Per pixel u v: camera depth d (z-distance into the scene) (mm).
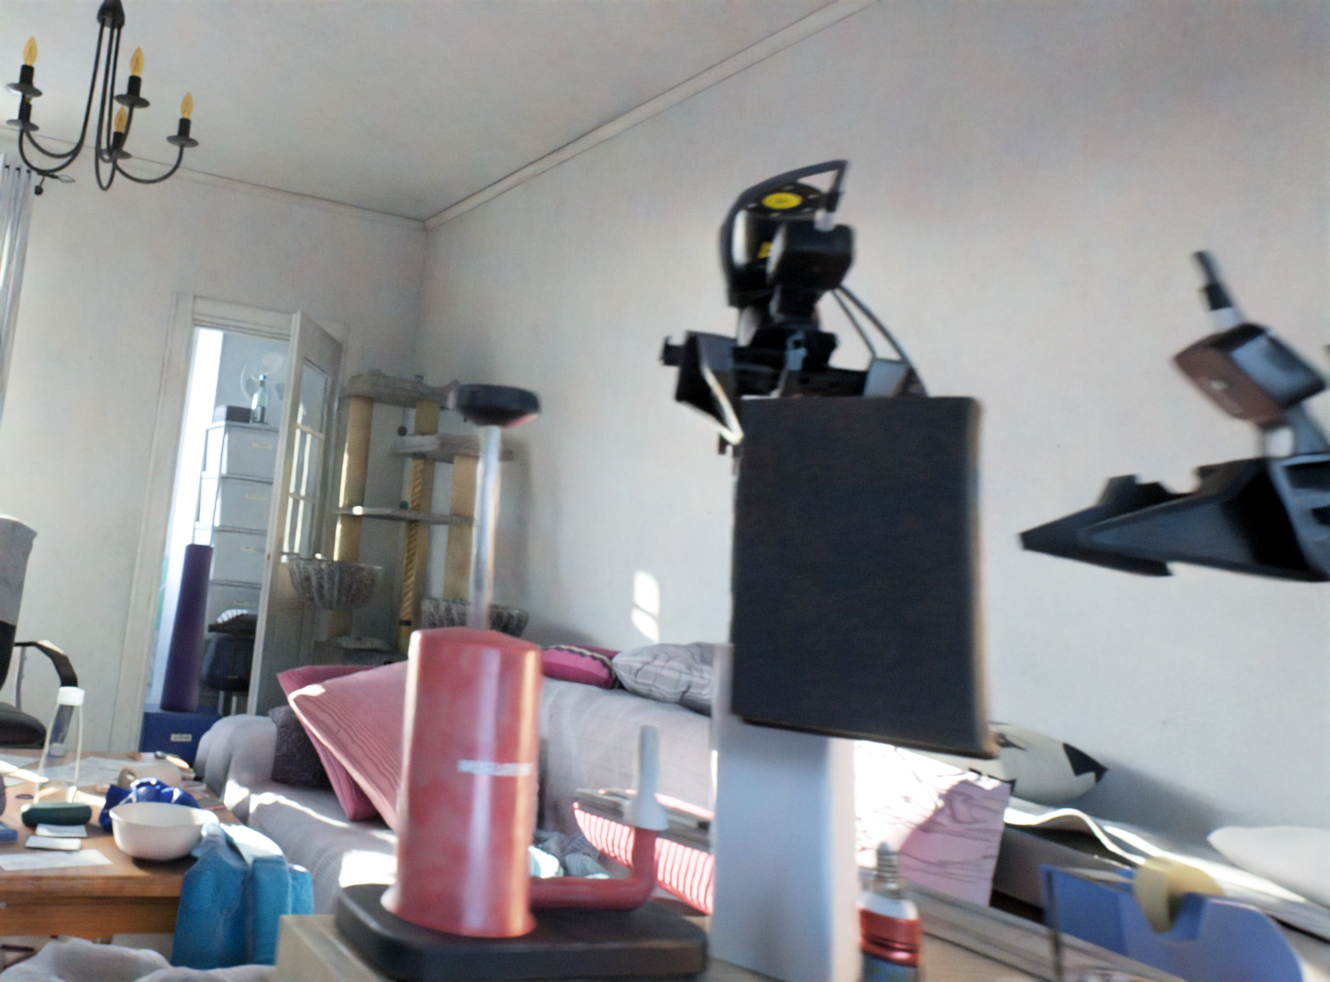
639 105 4229
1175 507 635
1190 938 906
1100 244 2573
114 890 2213
